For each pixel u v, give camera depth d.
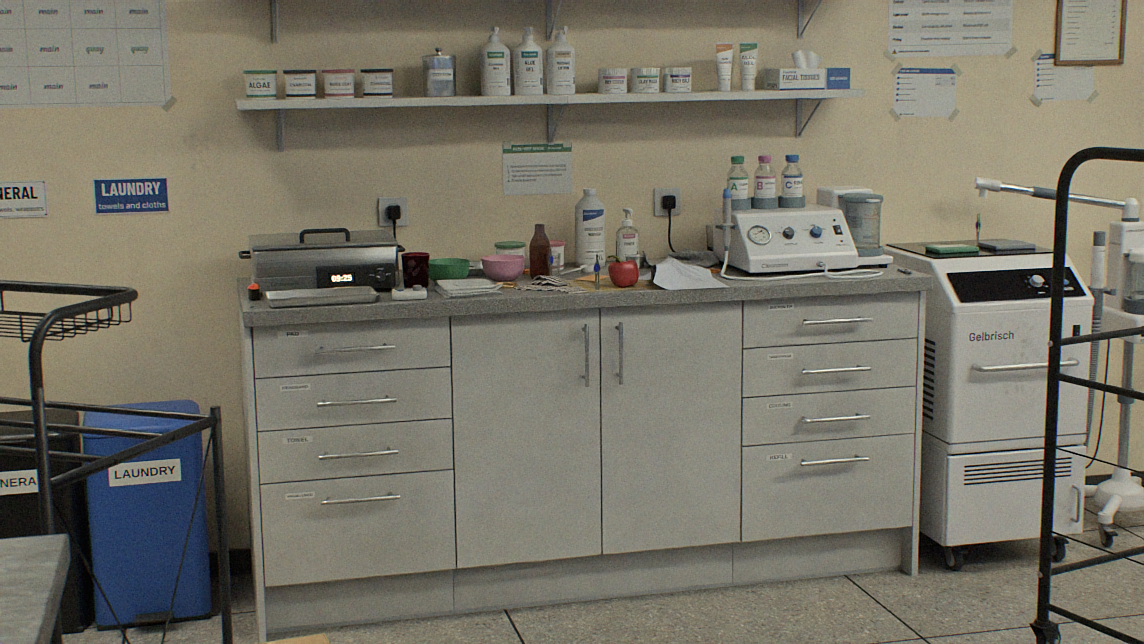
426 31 4.284
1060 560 4.458
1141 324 4.503
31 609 1.684
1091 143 4.858
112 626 4.001
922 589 4.231
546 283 4.053
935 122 4.714
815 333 4.130
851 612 4.065
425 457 3.921
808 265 4.184
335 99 4.058
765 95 4.337
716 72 4.513
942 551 4.545
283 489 3.845
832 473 4.216
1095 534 4.690
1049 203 4.859
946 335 4.235
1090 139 4.855
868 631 3.933
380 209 4.329
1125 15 4.794
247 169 4.229
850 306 4.142
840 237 4.240
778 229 4.219
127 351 4.235
